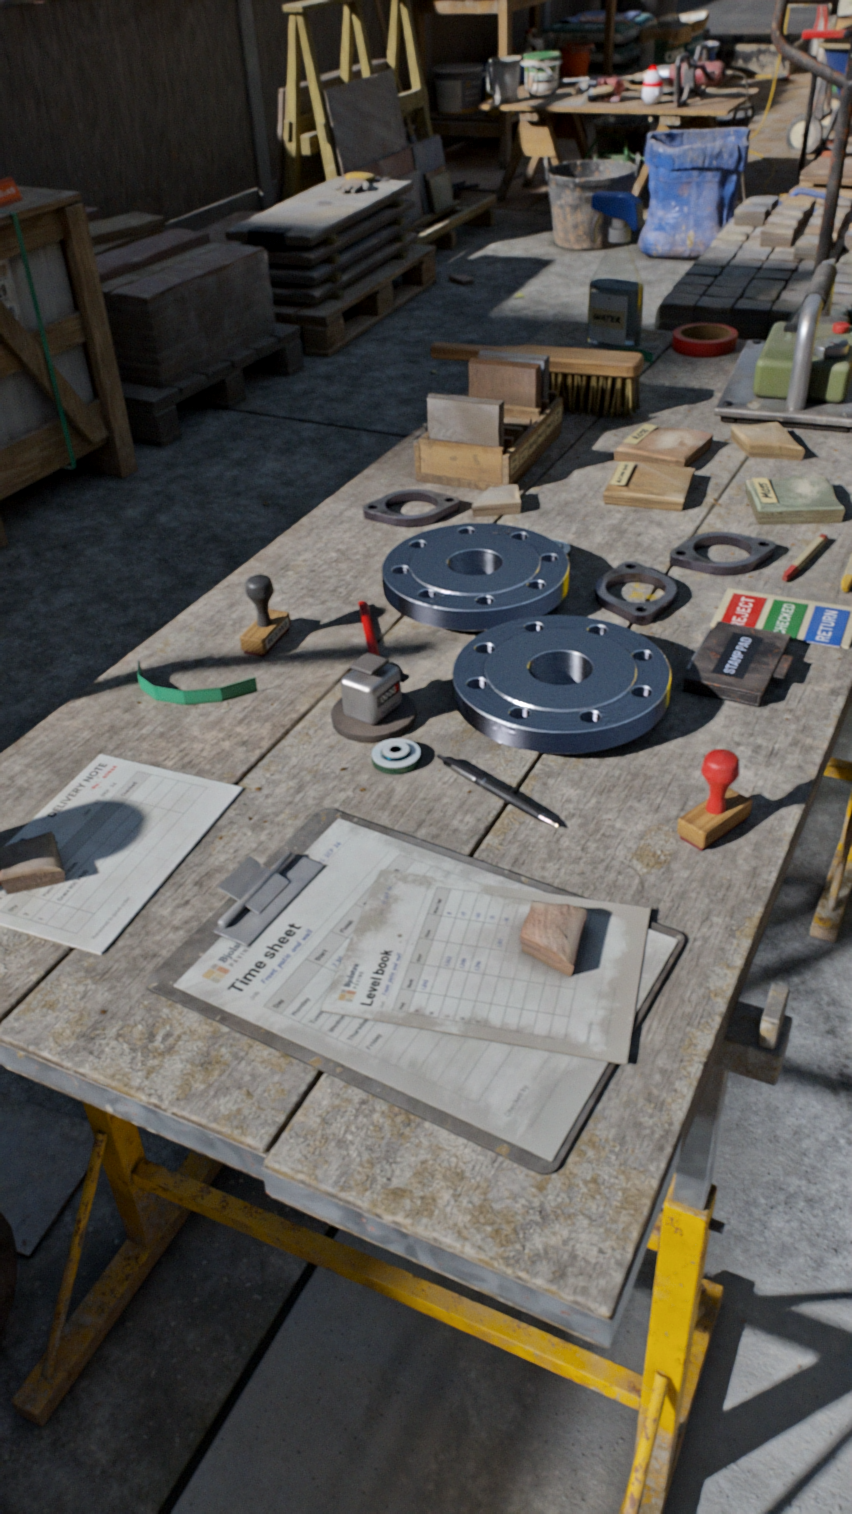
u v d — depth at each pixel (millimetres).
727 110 5442
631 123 6517
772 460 1551
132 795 1034
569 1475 1312
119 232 3982
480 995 830
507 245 5521
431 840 973
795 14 12062
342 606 1291
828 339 1638
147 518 3324
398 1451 1339
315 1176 726
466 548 1300
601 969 844
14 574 3083
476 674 1099
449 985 838
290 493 3420
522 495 1507
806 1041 1769
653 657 1110
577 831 974
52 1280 1518
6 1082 1771
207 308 3819
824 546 1354
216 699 1148
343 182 4733
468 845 966
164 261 3881
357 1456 1336
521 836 972
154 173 5333
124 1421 1377
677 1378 1129
